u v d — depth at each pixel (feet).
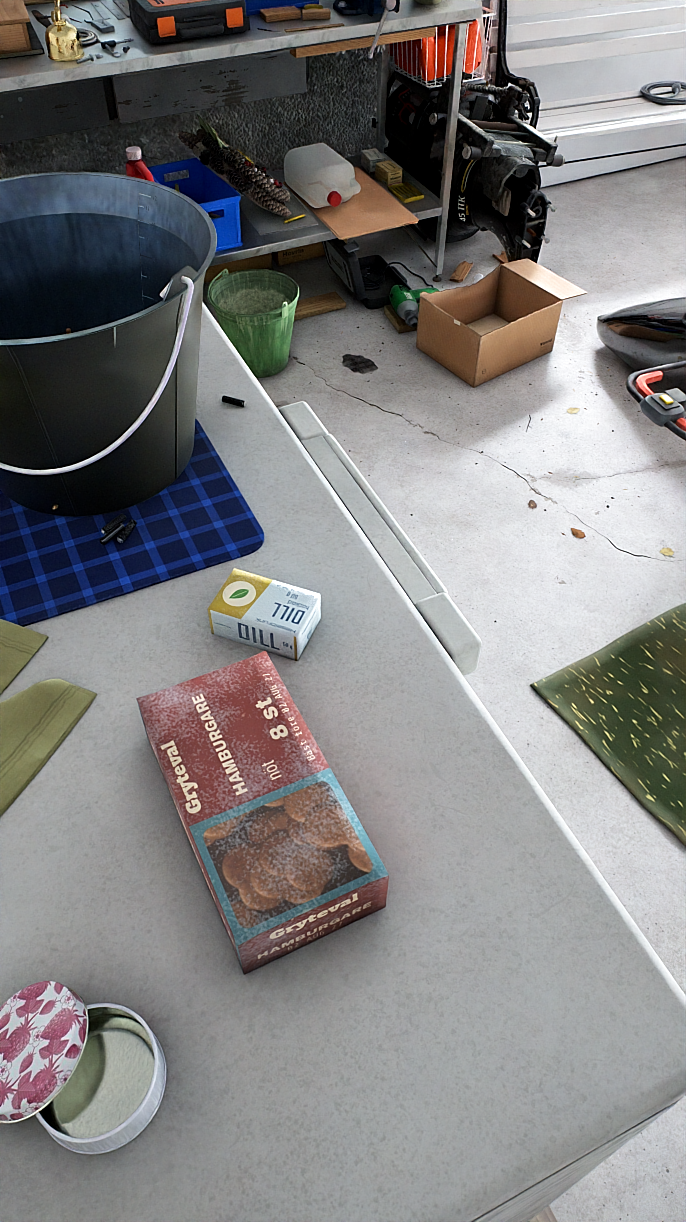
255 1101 1.868
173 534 2.980
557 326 9.866
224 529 2.997
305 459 3.253
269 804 2.123
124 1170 1.787
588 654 7.226
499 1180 1.778
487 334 9.205
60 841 2.257
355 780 2.374
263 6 8.706
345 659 2.643
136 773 2.387
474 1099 1.871
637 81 12.537
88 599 2.788
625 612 7.524
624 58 12.264
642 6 11.957
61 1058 1.775
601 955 2.069
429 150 10.647
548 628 7.408
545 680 7.031
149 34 8.094
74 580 2.841
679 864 6.033
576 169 12.909
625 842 6.139
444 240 10.749
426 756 2.423
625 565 7.888
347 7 8.727
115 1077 1.877
